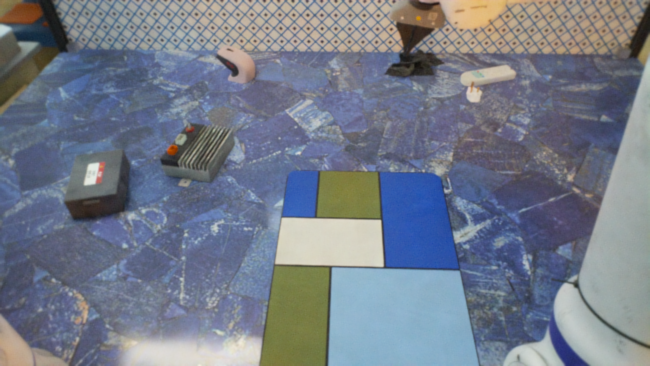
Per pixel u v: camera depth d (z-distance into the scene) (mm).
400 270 901
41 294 874
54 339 807
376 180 1089
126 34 1546
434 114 1286
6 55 1507
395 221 994
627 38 1486
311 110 1306
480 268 907
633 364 404
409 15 966
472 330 808
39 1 1450
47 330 819
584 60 1495
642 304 381
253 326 821
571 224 987
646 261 367
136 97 1364
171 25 1518
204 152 1098
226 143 1139
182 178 1100
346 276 893
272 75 1447
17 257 938
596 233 421
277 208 1030
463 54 1532
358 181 1087
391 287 873
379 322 821
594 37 1488
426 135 1217
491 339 798
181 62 1513
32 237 976
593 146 1177
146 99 1355
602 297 414
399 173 1106
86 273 908
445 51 1541
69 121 1279
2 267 920
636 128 357
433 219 997
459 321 820
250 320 829
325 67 1480
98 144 1203
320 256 928
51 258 935
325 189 1068
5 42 1500
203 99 1352
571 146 1177
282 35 1526
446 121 1261
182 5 1471
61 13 1505
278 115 1290
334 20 1484
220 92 1379
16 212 1029
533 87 1381
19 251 949
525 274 895
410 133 1224
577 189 1064
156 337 807
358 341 795
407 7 952
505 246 946
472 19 750
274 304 849
